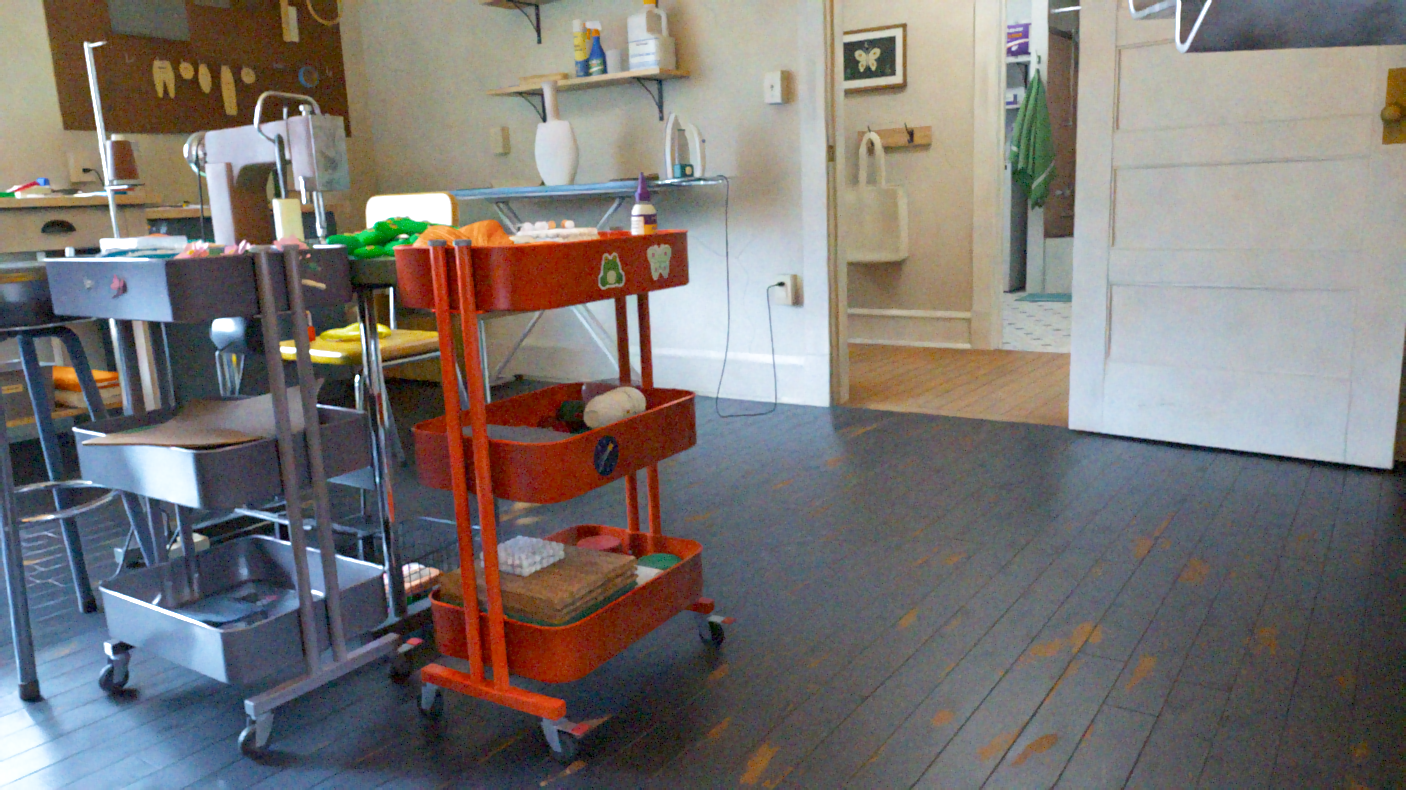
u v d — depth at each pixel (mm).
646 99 4150
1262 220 2877
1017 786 1407
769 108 3839
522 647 1532
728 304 3827
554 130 4023
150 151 4253
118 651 1793
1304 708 1579
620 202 3997
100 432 1746
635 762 1507
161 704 1749
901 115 5131
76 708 1747
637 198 1707
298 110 4772
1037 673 1727
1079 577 2135
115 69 4095
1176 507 2558
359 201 5111
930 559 2273
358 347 2707
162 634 1645
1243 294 2944
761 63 3823
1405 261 2658
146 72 4194
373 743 1592
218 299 1469
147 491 1584
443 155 4879
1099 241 3186
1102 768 1442
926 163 5104
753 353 4086
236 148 2295
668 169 3786
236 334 2366
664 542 1885
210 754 1580
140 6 4123
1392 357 2714
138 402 1792
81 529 2760
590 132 4346
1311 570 2120
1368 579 2061
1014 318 6206
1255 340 2944
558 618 1525
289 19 4654
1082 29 3109
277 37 4657
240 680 1556
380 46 4985
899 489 2808
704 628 1865
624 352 1848
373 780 1489
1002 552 2298
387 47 4959
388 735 1614
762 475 3004
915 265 5238
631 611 1629
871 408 3850
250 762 1552
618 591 1647
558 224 4546
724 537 2476
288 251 1543
